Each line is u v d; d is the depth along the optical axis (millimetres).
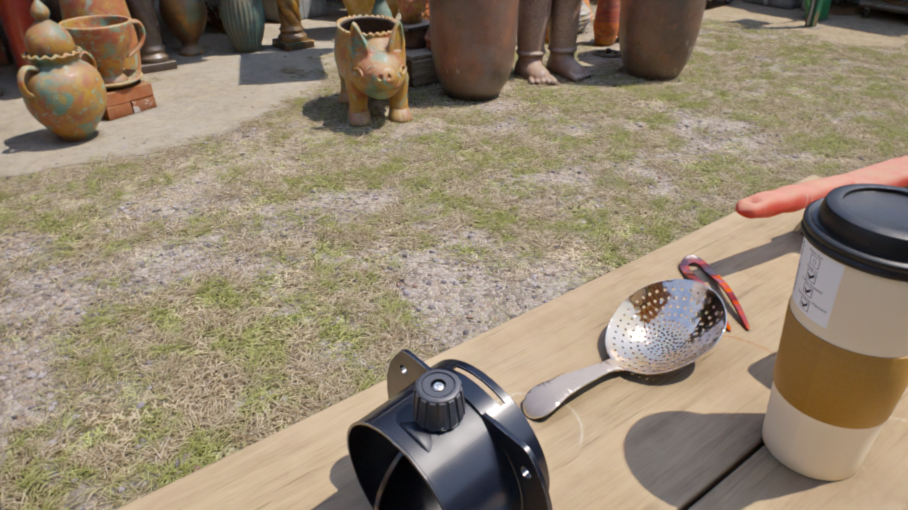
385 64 2767
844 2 5633
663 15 3350
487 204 2272
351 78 2850
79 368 1541
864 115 3122
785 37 4503
